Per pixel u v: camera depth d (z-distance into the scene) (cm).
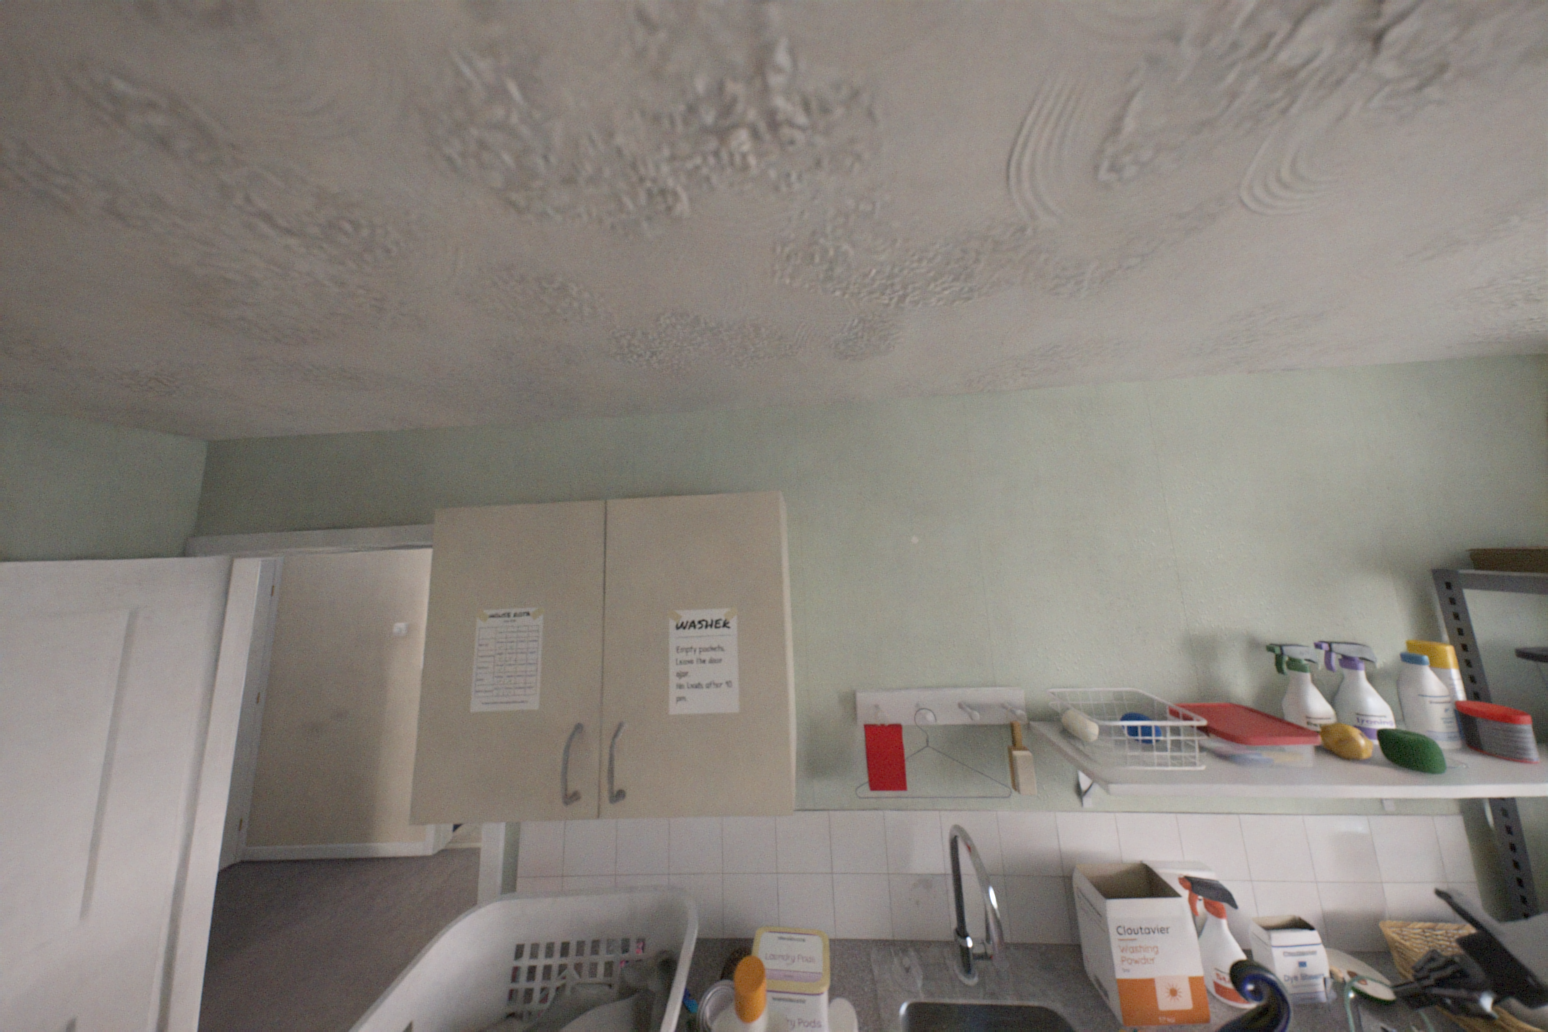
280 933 190.7
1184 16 30.2
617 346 73.5
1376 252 58.2
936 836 93.1
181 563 107.1
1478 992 52.9
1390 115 38.4
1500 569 86.8
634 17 28.7
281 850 238.4
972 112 36.0
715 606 73.8
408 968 69.6
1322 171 44.2
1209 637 95.3
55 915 87.3
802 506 105.4
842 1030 56.9
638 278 55.4
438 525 79.3
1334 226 52.7
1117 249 54.3
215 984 169.2
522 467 111.9
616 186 41.4
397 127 35.5
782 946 80.9
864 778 96.1
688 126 36.0
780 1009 74.0
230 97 32.9
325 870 227.4
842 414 107.9
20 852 83.7
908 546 102.3
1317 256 58.4
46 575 88.2
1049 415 104.3
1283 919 82.0
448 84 32.4
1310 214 50.4
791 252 51.6
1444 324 81.4
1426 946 80.4
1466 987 53.9
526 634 75.3
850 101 34.5
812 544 104.0
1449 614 90.2
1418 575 94.3
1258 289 65.8
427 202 42.8
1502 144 41.9
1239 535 97.7
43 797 86.7
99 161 37.6
